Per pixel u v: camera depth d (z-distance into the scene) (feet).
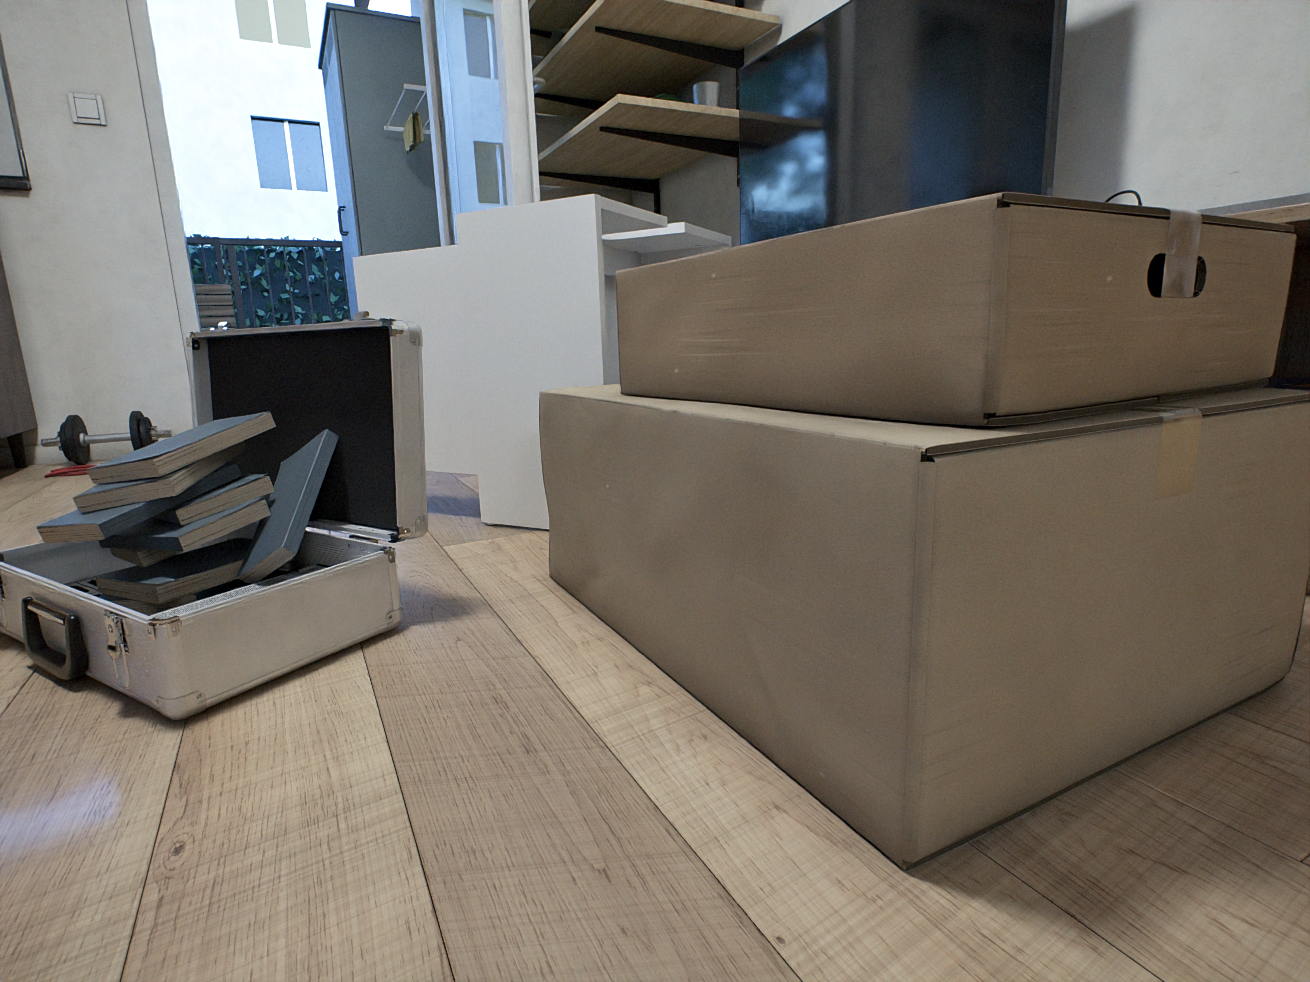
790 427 1.597
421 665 2.457
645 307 2.445
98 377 7.718
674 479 2.105
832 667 1.560
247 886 1.468
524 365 3.965
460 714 2.122
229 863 1.536
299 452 3.044
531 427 4.028
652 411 2.174
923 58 4.771
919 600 1.314
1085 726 1.634
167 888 1.470
